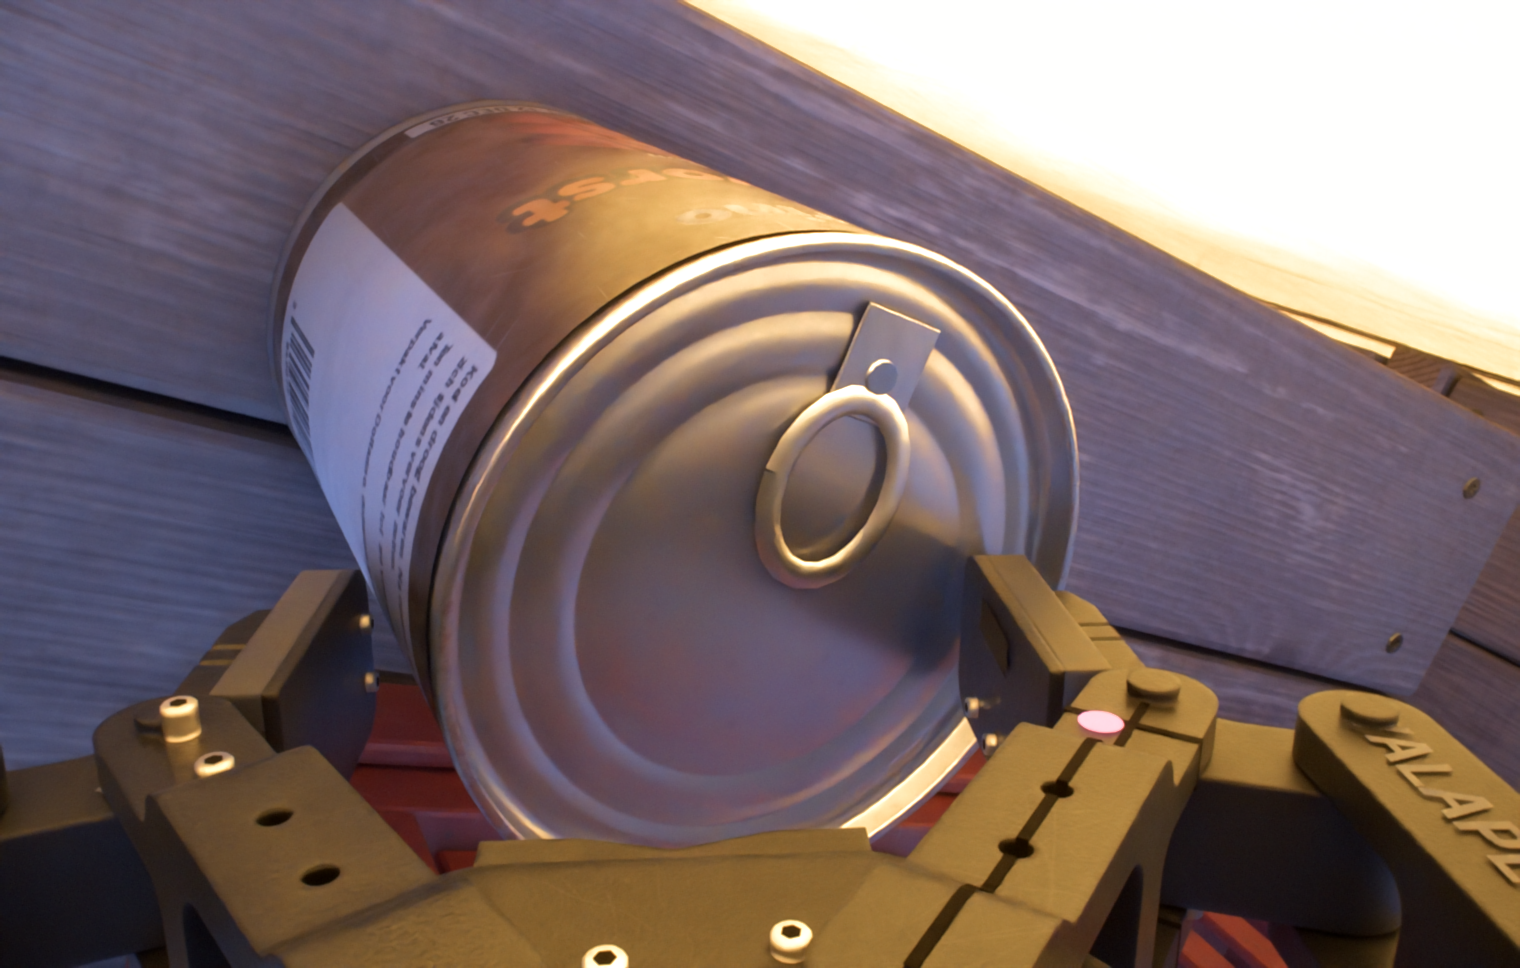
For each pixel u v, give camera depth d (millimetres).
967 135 678
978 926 75
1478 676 501
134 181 203
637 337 130
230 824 90
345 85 212
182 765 107
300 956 72
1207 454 351
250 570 235
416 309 157
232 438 226
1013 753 100
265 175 211
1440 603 437
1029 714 135
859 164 264
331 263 191
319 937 74
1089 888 83
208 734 113
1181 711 117
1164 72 385
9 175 194
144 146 201
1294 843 115
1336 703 119
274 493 232
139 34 196
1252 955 305
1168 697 118
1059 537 167
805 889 93
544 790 145
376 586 158
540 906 91
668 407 134
